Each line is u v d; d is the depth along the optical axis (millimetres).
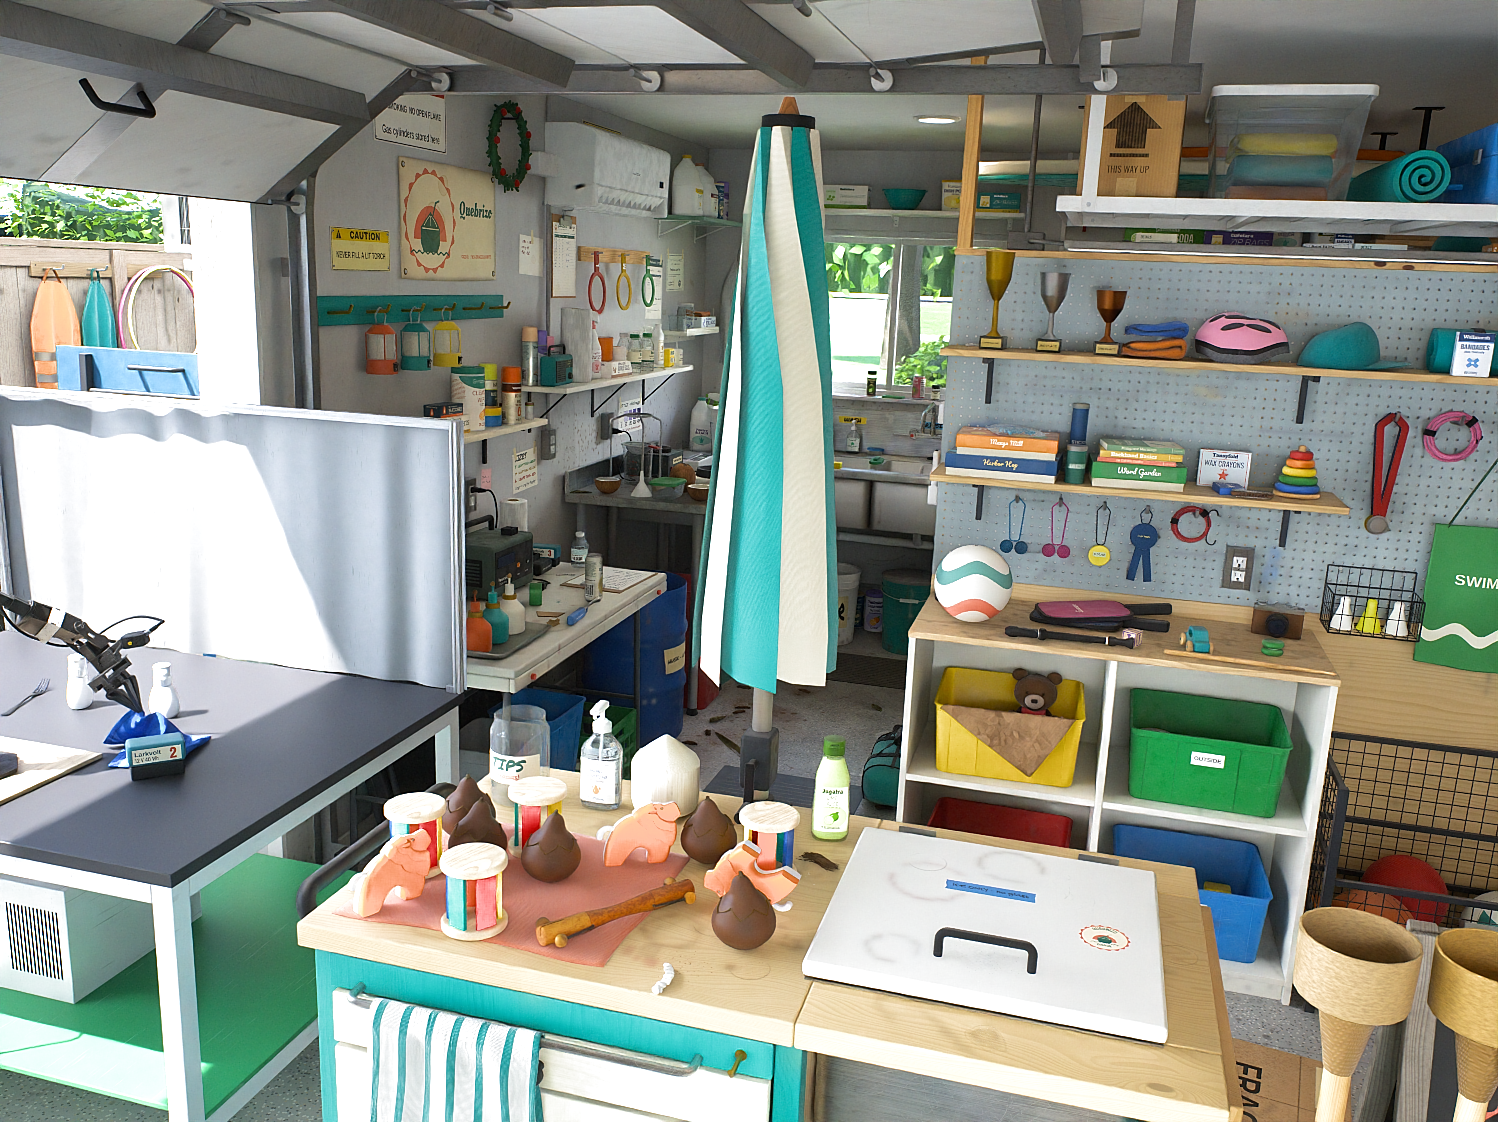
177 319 6773
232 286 3183
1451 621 3295
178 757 2540
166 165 2661
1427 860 3488
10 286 5724
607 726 2047
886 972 1570
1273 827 3143
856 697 5474
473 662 3389
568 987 1582
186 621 3308
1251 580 3463
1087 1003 1519
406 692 3093
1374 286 3297
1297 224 3628
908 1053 1467
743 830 2018
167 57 2260
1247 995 3268
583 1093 1602
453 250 4062
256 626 3264
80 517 3352
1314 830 3116
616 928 1700
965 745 3364
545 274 4751
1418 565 3336
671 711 4832
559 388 4547
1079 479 3319
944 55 2560
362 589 3150
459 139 4038
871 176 6274
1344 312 3258
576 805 2087
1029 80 2642
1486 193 2923
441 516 3038
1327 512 3130
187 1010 2233
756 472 1857
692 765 2040
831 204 6190
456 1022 1592
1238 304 3325
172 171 2698
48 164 2409
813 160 1816
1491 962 1198
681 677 4867
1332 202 2921
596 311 5128
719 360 6674
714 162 6480
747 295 1843
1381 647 3405
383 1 2021
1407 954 1187
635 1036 1570
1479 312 3177
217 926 2962
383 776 3721
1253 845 3538
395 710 2966
